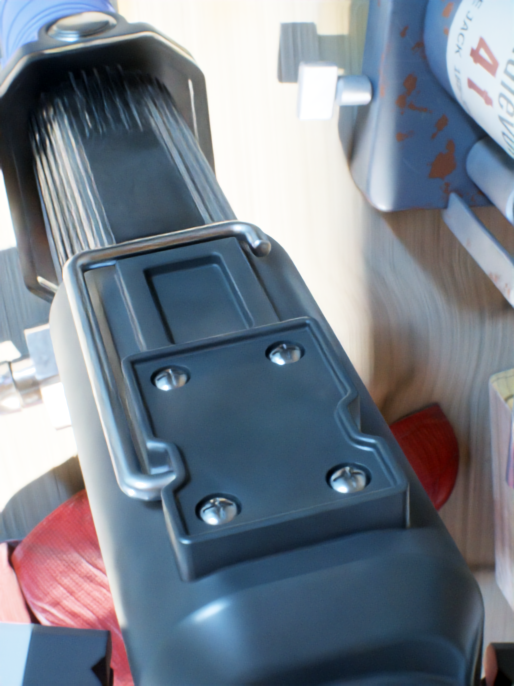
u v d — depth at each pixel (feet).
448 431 1.889
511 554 1.992
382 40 1.465
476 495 2.012
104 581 1.719
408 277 1.741
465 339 1.829
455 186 1.593
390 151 1.540
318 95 1.497
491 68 1.296
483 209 1.712
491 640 2.230
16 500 1.775
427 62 1.486
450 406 1.892
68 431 1.733
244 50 1.495
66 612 1.731
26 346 1.641
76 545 1.728
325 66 1.479
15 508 1.783
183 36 1.465
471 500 2.015
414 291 1.757
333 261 1.694
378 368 1.815
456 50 1.374
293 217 1.641
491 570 2.123
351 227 1.672
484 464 1.979
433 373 1.848
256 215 1.625
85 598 1.726
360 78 1.502
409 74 1.488
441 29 1.411
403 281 1.743
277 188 1.611
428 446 1.897
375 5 1.476
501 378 1.857
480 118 1.372
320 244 1.674
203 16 1.458
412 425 1.872
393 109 1.509
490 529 2.066
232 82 1.514
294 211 1.636
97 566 1.718
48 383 1.510
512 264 1.446
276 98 1.541
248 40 1.489
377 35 1.479
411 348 1.811
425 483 1.911
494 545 2.090
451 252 1.737
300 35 1.503
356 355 1.792
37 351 1.524
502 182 1.486
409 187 1.576
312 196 1.631
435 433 1.888
